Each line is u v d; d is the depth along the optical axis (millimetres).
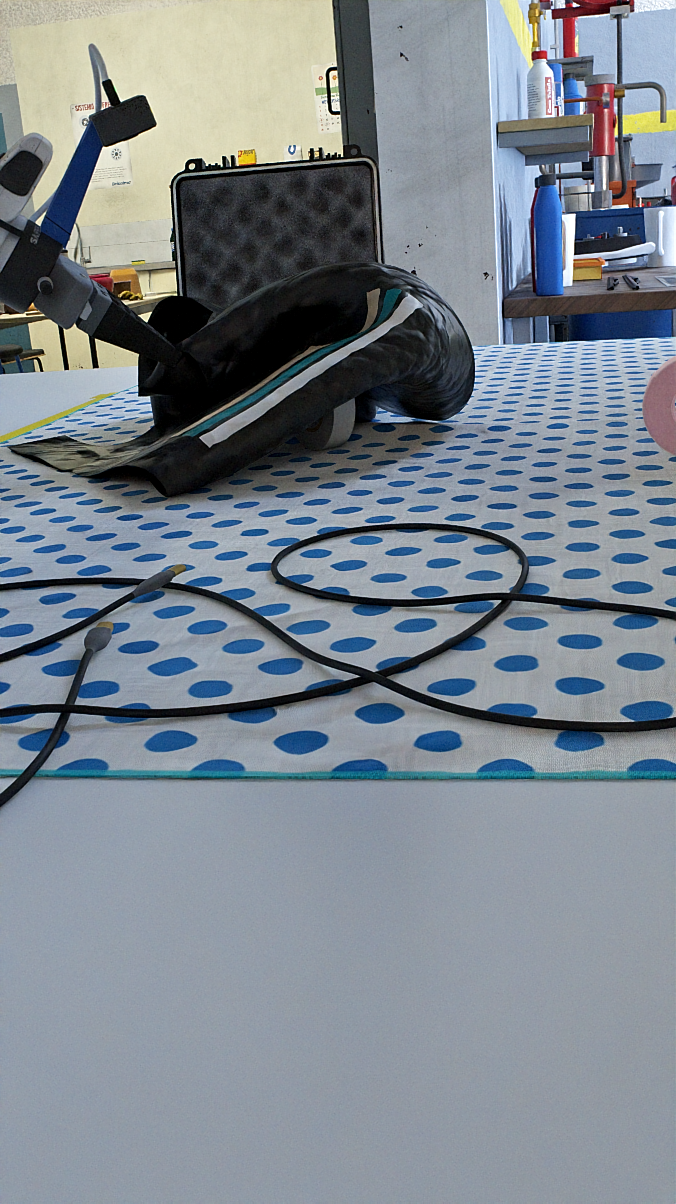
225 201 1125
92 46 790
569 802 331
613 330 3656
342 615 503
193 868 312
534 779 346
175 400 943
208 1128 220
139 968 271
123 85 7973
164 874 310
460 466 784
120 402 1241
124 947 279
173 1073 235
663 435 748
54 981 268
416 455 831
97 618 518
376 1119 219
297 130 7838
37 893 306
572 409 974
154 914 292
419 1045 238
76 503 766
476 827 322
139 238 8300
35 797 360
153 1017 253
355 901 291
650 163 6710
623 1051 231
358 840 320
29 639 504
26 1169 212
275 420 774
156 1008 256
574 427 890
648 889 286
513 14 2971
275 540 633
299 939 277
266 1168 209
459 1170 205
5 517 742
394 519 658
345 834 324
